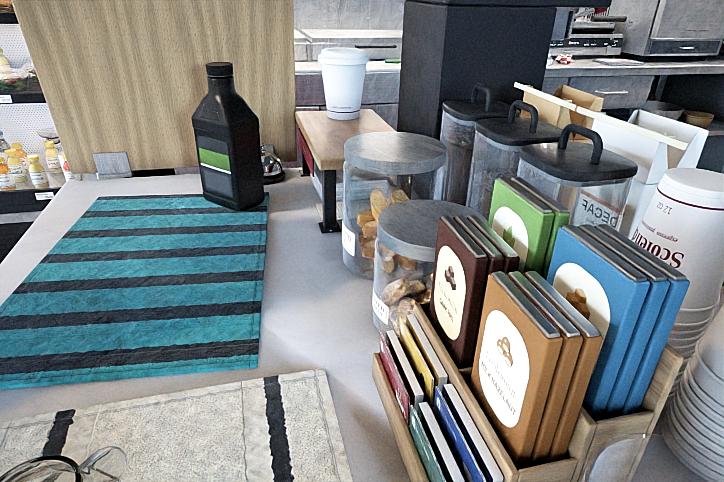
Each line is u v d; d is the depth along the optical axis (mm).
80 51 829
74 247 710
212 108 762
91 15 801
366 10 2590
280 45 898
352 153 597
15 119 2359
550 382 292
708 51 2457
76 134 911
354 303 610
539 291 321
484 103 733
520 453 320
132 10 810
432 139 657
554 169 481
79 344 524
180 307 587
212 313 578
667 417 443
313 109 2007
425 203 565
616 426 309
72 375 483
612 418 307
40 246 719
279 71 927
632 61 2327
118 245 719
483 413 349
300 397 465
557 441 317
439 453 350
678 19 2294
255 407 453
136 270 659
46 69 834
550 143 554
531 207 364
